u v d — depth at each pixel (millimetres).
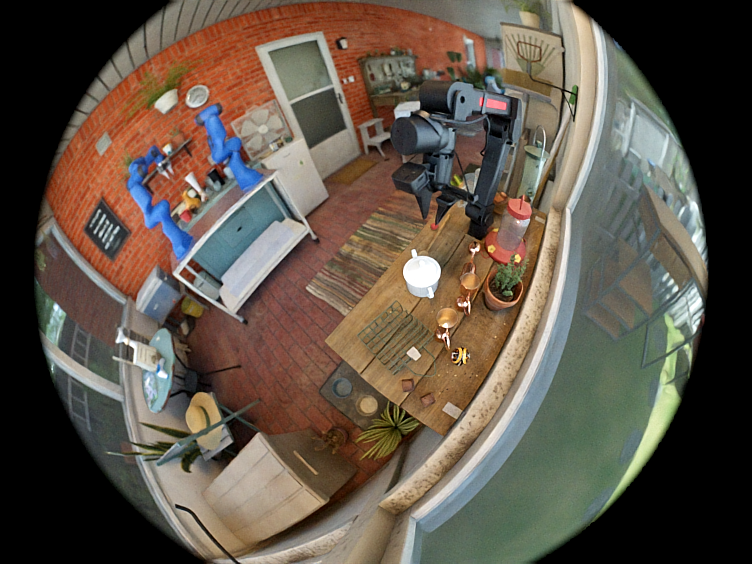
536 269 480
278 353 1397
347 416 1054
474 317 486
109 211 731
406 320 528
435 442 462
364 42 1730
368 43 1775
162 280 1312
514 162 943
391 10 1432
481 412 330
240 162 1174
